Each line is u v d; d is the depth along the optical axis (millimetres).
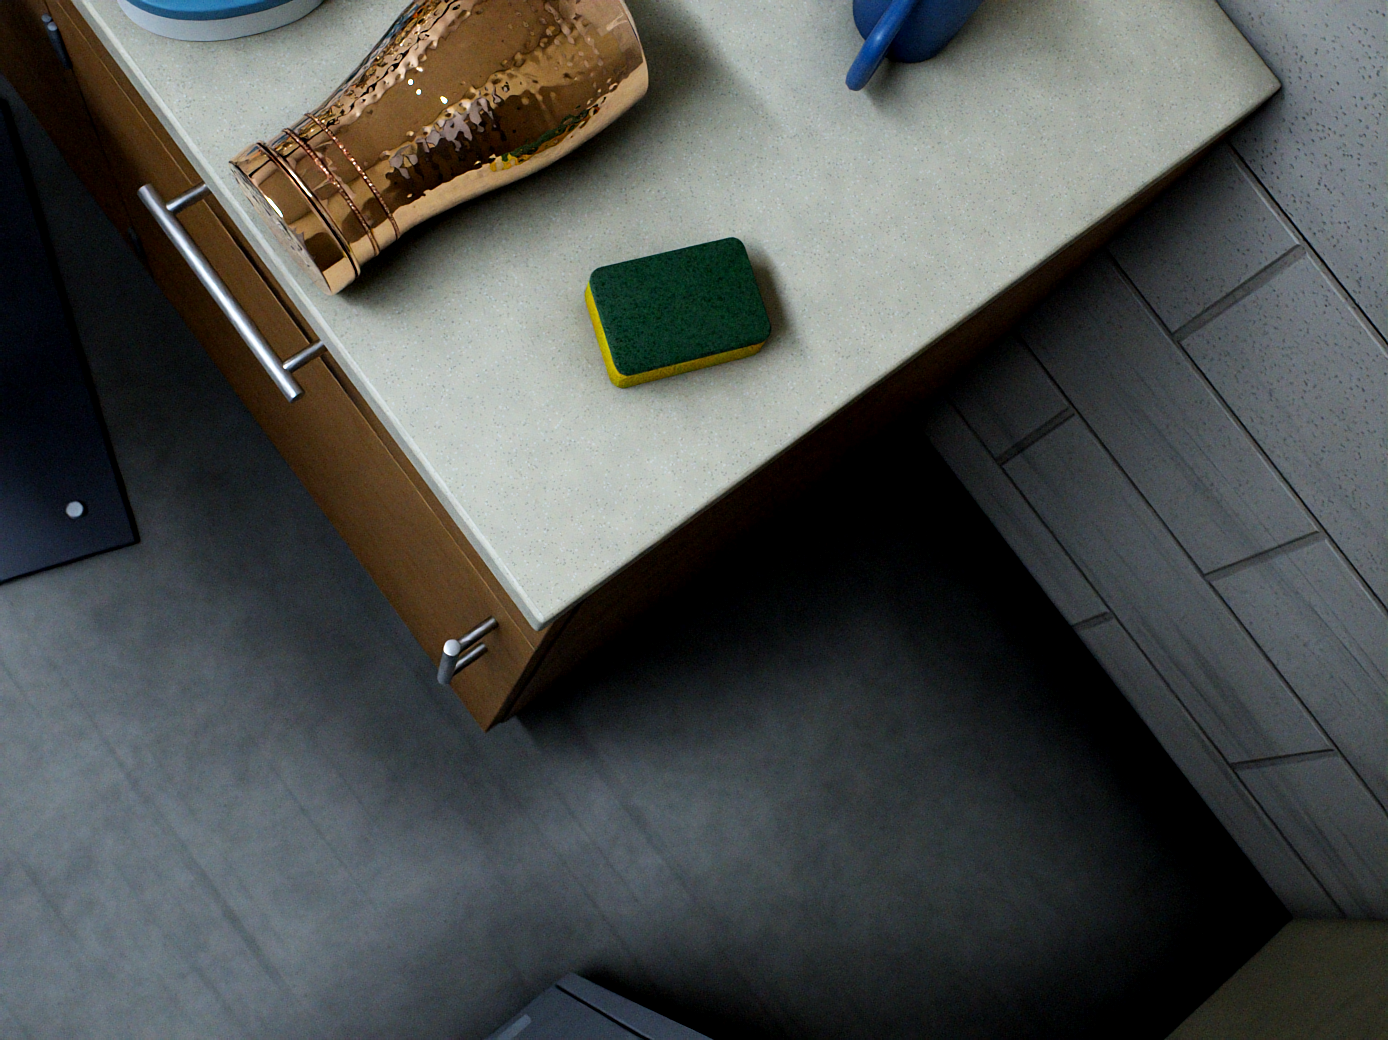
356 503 1405
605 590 981
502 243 937
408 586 1451
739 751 1811
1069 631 1813
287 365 1009
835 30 1010
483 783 1750
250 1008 1656
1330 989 1566
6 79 1822
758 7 1003
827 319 965
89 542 1716
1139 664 1730
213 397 1787
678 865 1771
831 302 968
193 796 1691
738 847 1787
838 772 1828
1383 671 1370
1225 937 1856
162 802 1684
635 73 881
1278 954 1724
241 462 1777
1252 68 1063
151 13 900
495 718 1517
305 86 935
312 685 1739
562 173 954
